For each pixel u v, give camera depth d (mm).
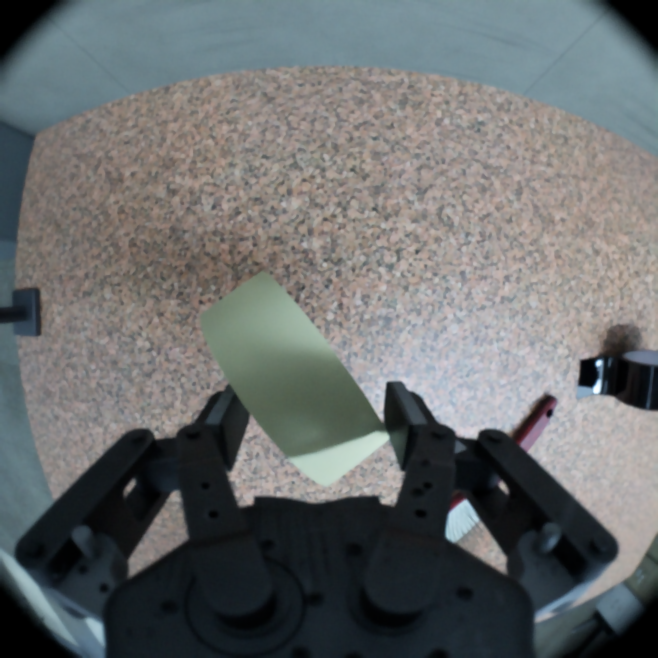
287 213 260
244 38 508
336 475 125
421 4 384
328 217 260
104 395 278
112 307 269
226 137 252
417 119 249
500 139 249
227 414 98
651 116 434
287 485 285
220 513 51
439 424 93
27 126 594
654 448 284
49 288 267
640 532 303
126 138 251
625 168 246
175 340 271
